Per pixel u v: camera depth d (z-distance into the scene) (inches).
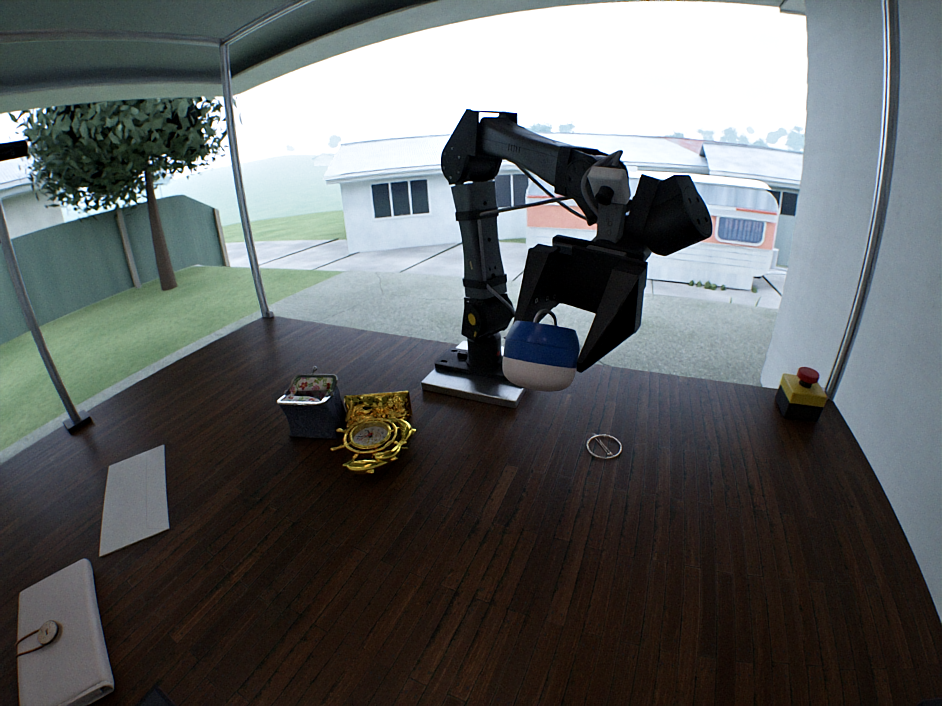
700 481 18.07
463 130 21.38
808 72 55.42
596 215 16.21
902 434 30.04
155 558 14.02
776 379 75.32
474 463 21.04
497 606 13.23
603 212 14.96
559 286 16.15
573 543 15.74
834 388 22.04
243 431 23.92
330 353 34.50
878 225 17.20
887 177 15.83
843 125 45.43
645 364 99.54
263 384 29.71
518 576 14.45
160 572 13.37
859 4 32.31
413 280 182.03
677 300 142.31
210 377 30.98
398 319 137.86
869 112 37.08
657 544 15.05
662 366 97.90
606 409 24.79
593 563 14.66
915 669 6.33
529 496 18.57
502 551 15.67
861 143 40.69
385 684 10.33
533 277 14.81
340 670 10.69
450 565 15.11
